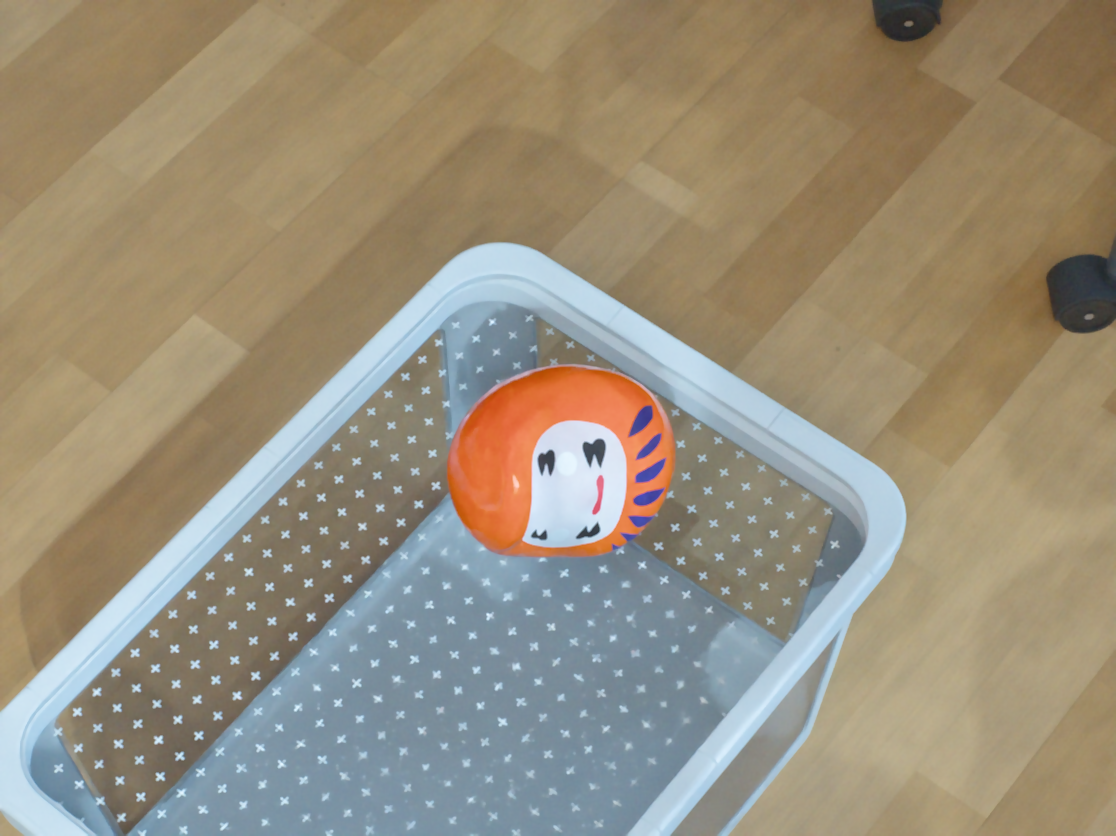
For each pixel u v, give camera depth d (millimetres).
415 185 2257
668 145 2282
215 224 2234
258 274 2205
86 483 2092
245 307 2187
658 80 2322
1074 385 2144
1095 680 1995
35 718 1692
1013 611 2028
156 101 2310
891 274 2206
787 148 2280
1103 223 2236
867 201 2248
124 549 2058
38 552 2057
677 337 2170
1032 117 2300
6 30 2357
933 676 1997
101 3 2374
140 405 2133
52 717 1712
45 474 2096
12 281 2202
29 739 1690
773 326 2176
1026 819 1932
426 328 1871
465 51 2341
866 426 2122
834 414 2128
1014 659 2005
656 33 2353
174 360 2157
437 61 2334
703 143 2283
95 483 2092
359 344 2166
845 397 2137
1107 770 1953
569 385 1708
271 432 2118
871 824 1930
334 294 2194
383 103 2308
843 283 2200
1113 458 2105
